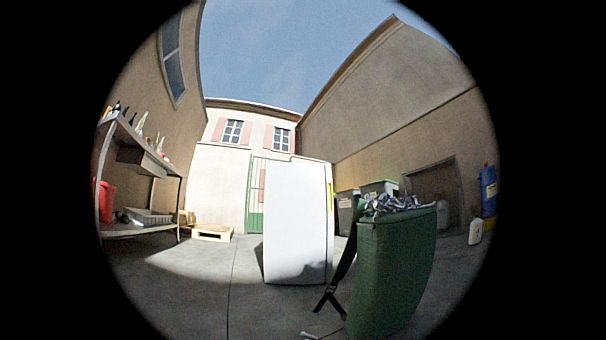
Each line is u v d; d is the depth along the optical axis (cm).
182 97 119.8
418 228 20.1
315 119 576.3
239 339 14.5
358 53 250.8
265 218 75.6
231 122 587.6
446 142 90.8
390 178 205.0
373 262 22.7
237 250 129.3
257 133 620.8
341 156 386.8
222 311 28.4
